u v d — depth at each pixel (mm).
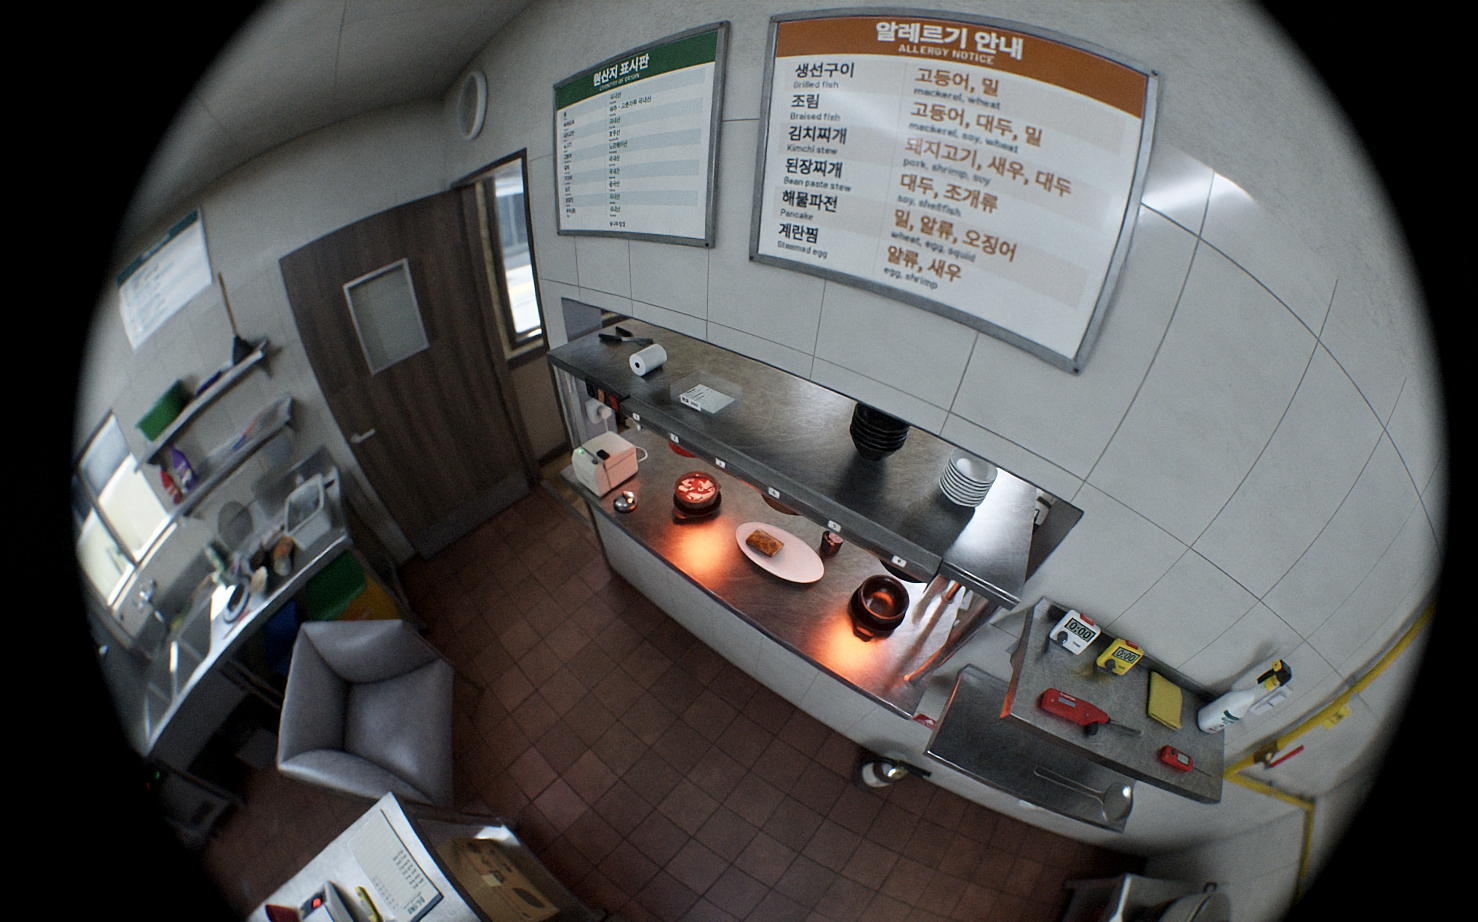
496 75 646
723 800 1278
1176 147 161
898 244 469
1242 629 311
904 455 800
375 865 292
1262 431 230
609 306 925
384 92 524
